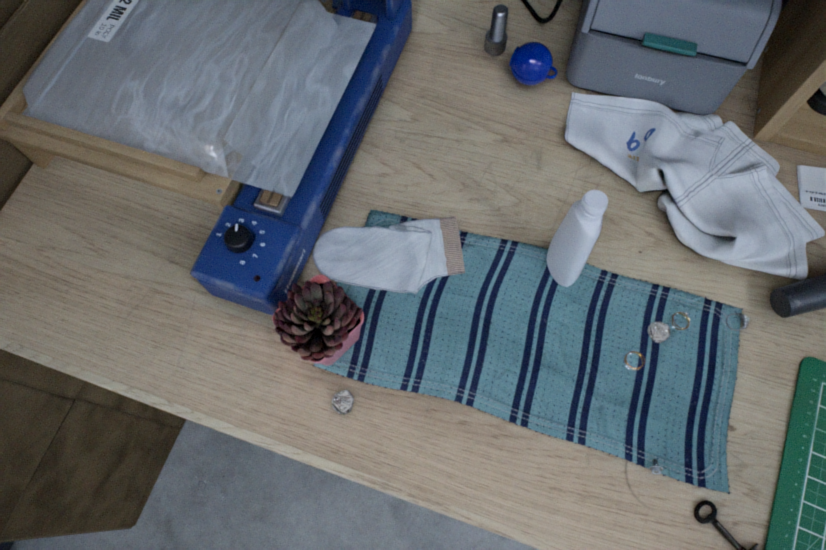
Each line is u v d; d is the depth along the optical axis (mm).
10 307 625
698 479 544
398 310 615
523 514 536
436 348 598
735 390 579
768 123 670
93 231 660
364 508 1369
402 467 554
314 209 602
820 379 579
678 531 529
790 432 559
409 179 683
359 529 1351
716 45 615
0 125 617
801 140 678
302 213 595
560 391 579
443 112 721
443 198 672
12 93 630
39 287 634
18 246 654
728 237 631
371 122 716
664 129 676
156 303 624
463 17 784
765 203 650
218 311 620
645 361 590
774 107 663
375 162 693
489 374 587
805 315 610
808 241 636
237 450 1426
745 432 563
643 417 568
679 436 560
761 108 702
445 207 667
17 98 627
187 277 636
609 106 715
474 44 765
